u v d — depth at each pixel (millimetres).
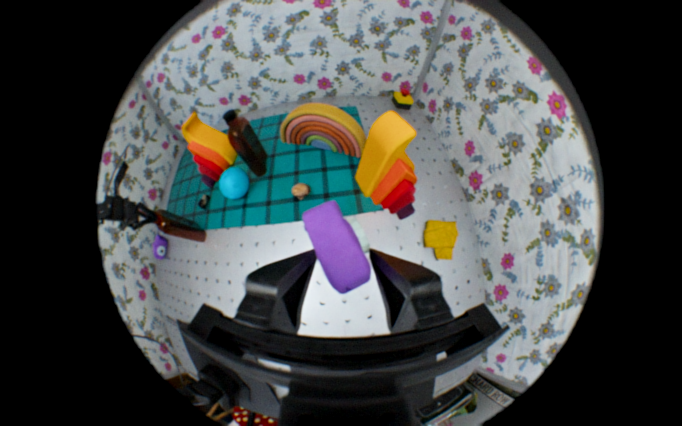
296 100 547
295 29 247
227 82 344
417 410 323
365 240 143
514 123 187
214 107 417
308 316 296
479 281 336
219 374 129
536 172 161
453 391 357
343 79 489
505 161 251
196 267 297
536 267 155
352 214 388
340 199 400
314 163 433
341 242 128
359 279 119
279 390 187
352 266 115
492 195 315
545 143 115
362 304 315
